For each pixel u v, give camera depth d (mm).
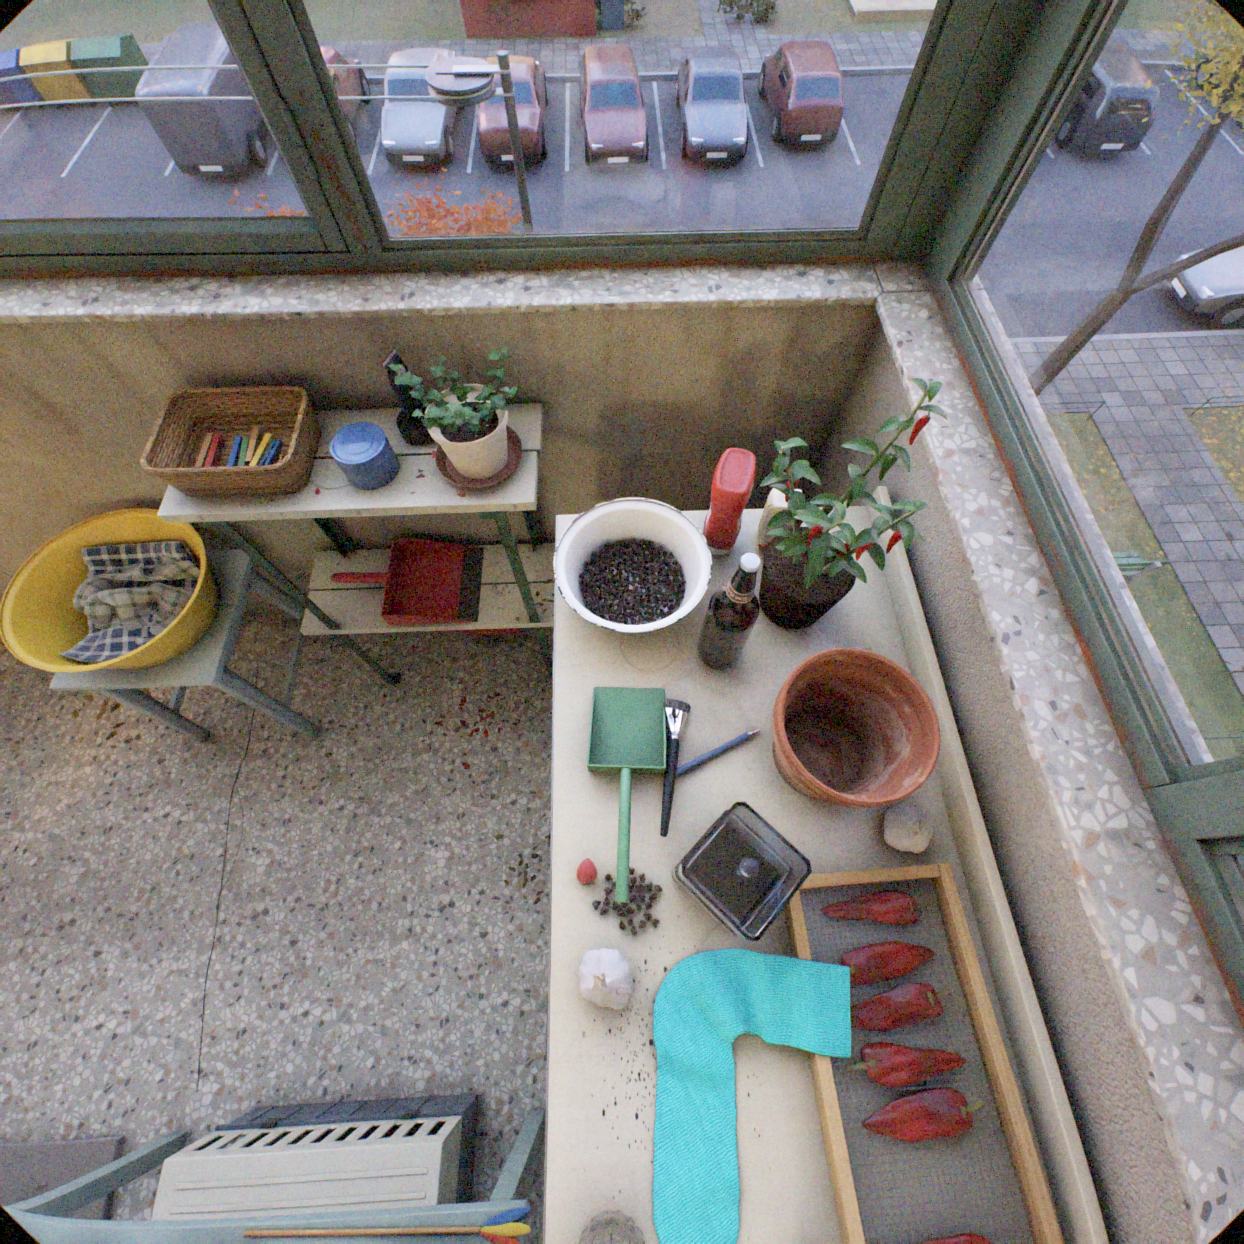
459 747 1543
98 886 1396
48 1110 1211
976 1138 564
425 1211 809
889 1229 542
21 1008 1289
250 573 1325
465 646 1671
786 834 694
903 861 680
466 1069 1237
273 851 1428
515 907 1374
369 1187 956
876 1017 601
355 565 1371
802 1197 551
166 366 924
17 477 1144
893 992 608
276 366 931
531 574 1360
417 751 1538
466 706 1593
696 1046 592
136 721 1574
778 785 719
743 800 712
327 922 1360
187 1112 1209
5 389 956
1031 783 597
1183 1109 423
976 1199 544
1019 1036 588
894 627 814
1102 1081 524
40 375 933
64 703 1596
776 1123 575
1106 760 534
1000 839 649
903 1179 550
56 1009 1288
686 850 686
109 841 1440
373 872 1407
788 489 654
